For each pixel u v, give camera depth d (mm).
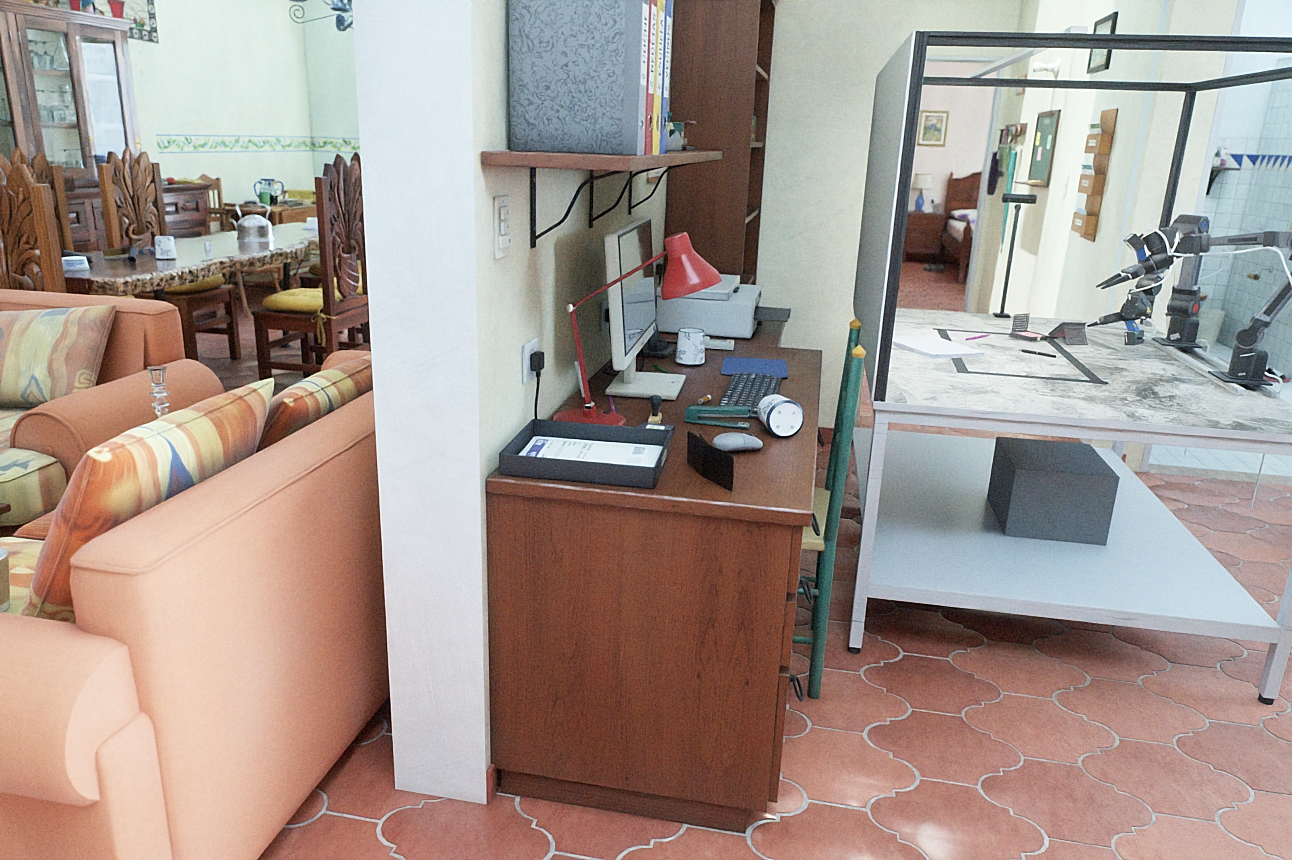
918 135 11516
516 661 1925
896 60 2598
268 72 7850
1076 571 2699
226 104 7349
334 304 4759
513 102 1713
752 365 2765
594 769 1966
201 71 7027
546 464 1794
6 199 3411
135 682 1422
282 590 1730
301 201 7814
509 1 1663
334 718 1979
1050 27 5923
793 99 4096
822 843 1933
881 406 2426
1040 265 5595
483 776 1989
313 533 1832
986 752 2244
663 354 2817
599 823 1966
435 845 1889
